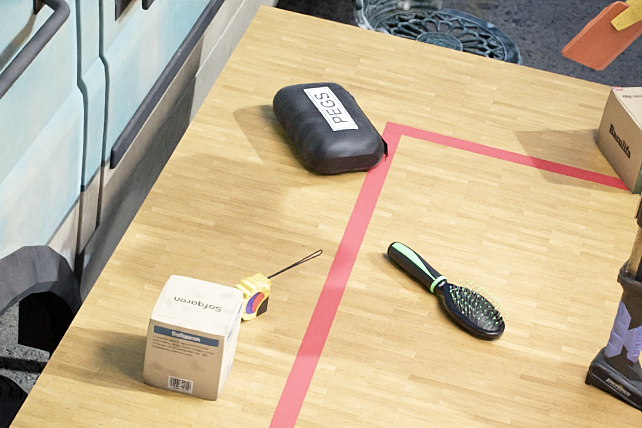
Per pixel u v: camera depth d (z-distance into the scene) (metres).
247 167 2.558
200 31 2.949
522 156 2.690
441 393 2.189
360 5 3.698
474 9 4.991
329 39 2.918
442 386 2.200
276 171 2.560
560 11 5.056
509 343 2.293
